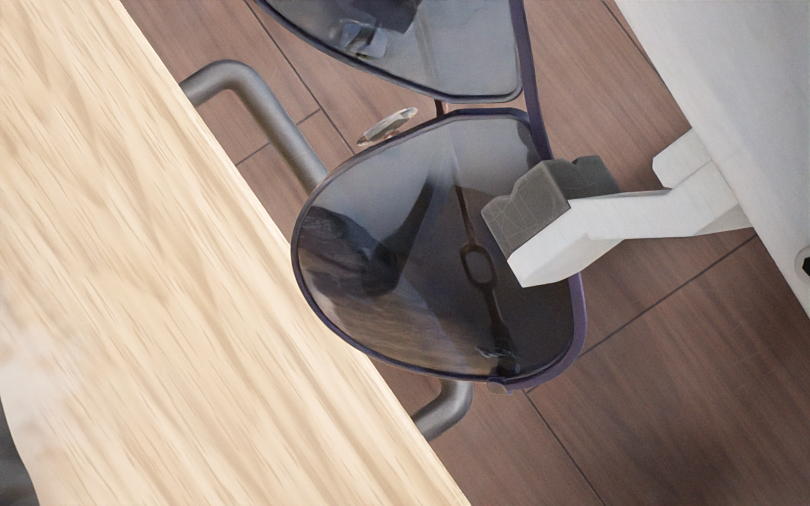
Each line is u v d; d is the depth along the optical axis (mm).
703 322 1349
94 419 553
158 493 548
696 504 1324
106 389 555
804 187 309
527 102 361
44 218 566
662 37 324
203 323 557
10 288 562
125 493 548
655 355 1346
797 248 311
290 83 1399
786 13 310
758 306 1350
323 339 554
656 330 1350
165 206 565
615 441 1335
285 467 548
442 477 545
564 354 401
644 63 1389
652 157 1375
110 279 561
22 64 576
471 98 366
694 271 1357
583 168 357
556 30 1398
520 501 1330
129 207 565
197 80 672
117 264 562
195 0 1416
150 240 563
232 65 673
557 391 1344
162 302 559
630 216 338
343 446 548
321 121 1392
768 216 314
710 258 1358
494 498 1331
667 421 1336
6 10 580
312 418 550
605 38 1395
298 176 665
